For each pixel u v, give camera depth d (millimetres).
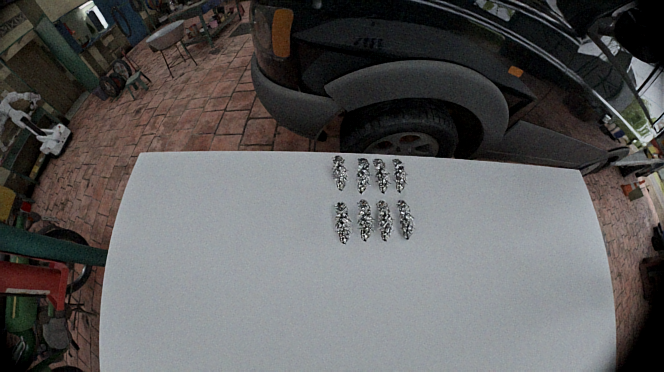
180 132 1443
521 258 270
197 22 3212
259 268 303
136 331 208
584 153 567
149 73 2142
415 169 391
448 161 400
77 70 1703
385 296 276
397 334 239
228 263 305
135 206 351
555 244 264
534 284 232
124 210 344
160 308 246
